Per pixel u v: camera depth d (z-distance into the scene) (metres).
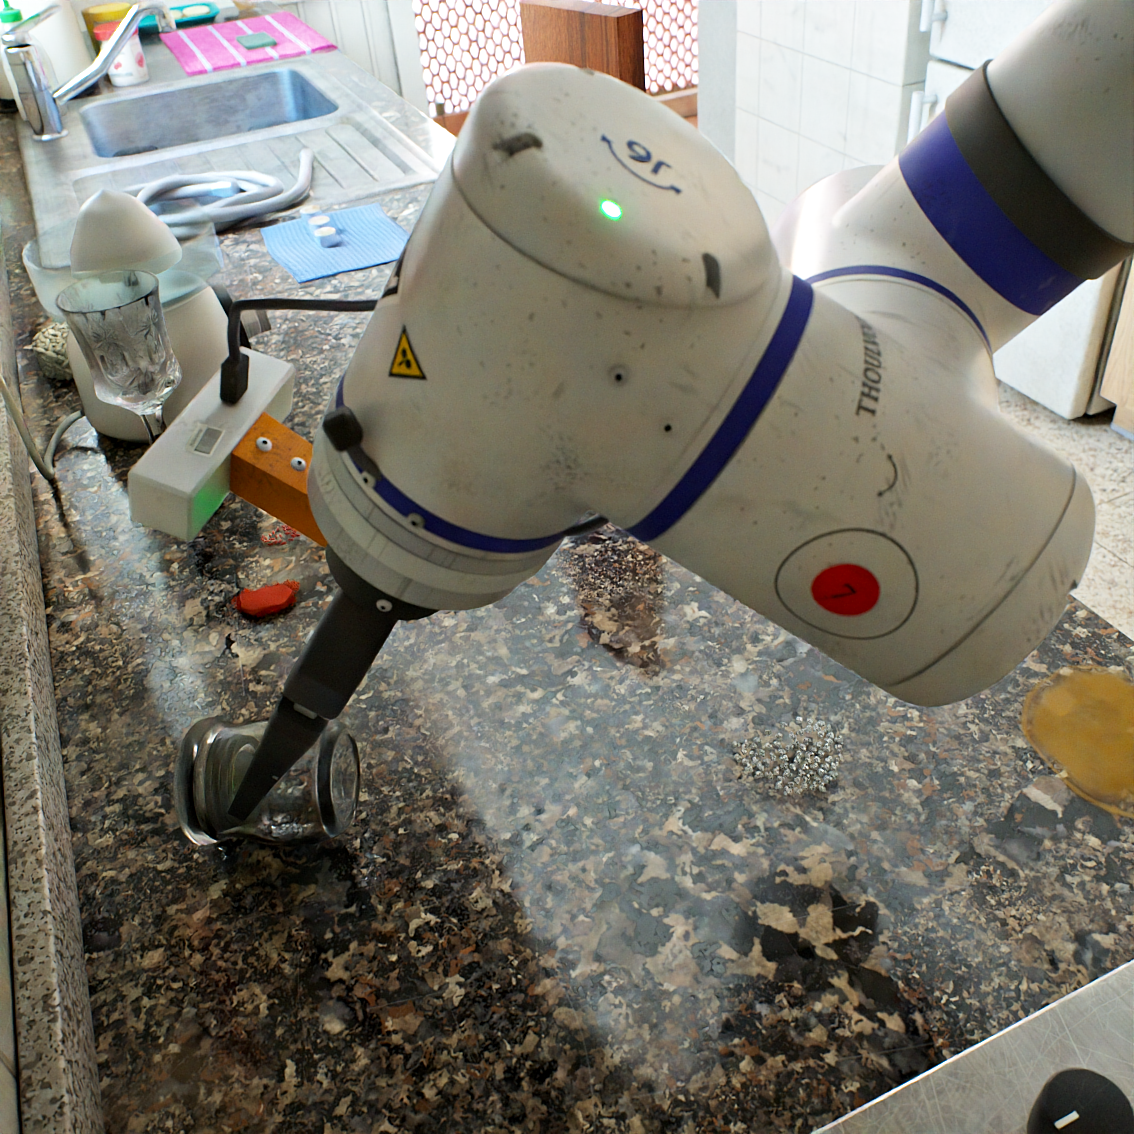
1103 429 2.476
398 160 1.500
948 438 0.333
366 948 0.542
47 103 1.671
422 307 0.327
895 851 0.563
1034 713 0.629
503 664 0.695
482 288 0.308
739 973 0.516
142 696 0.698
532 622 0.725
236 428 0.423
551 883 0.564
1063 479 0.348
